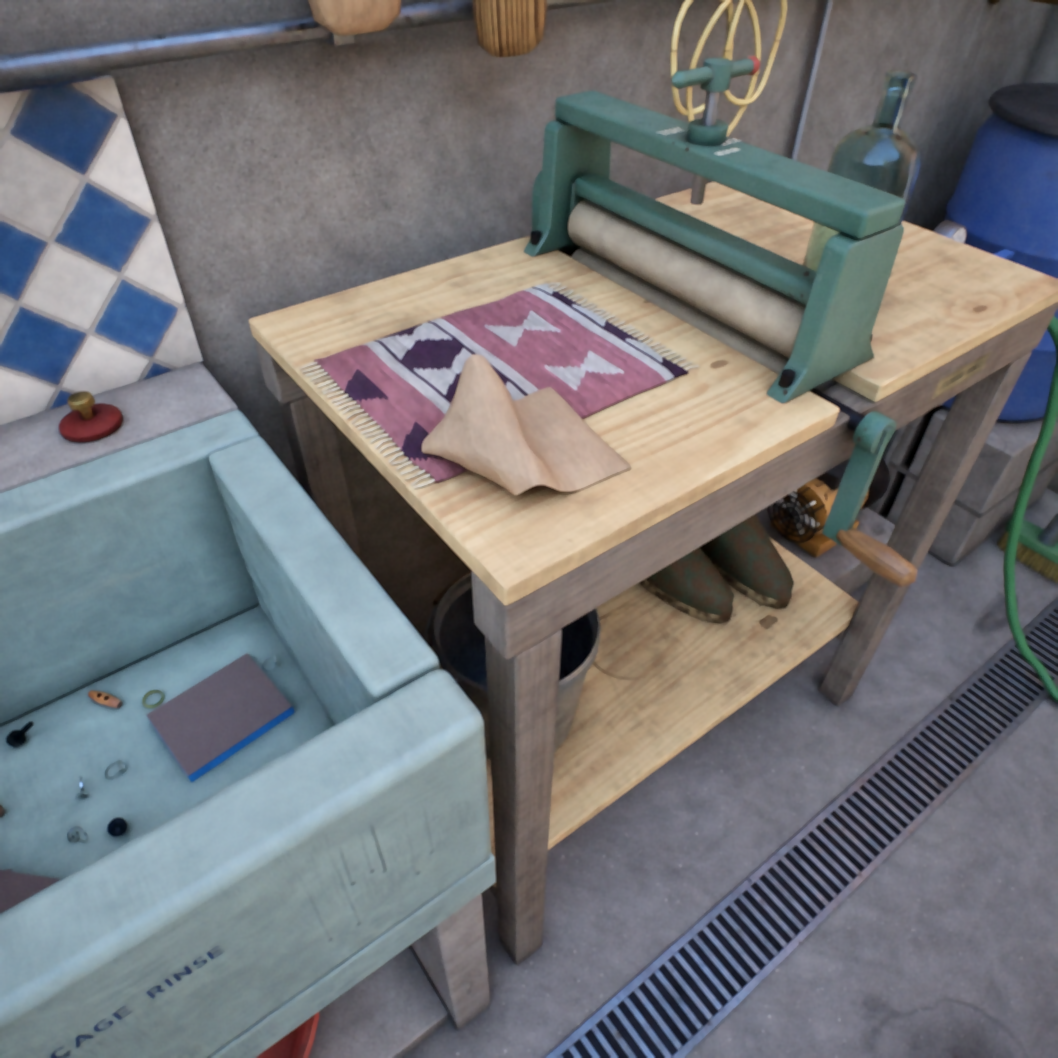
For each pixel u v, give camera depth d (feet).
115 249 2.539
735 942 3.918
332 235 3.020
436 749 1.760
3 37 2.100
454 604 3.739
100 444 2.559
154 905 1.489
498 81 3.076
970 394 3.399
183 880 1.524
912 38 4.488
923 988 3.775
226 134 2.585
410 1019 3.553
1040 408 5.299
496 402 2.071
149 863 1.547
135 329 2.725
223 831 1.598
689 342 2.691
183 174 2.575
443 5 2.646
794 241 3.332
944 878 4.171
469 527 1.993
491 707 2.418
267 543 2.240
